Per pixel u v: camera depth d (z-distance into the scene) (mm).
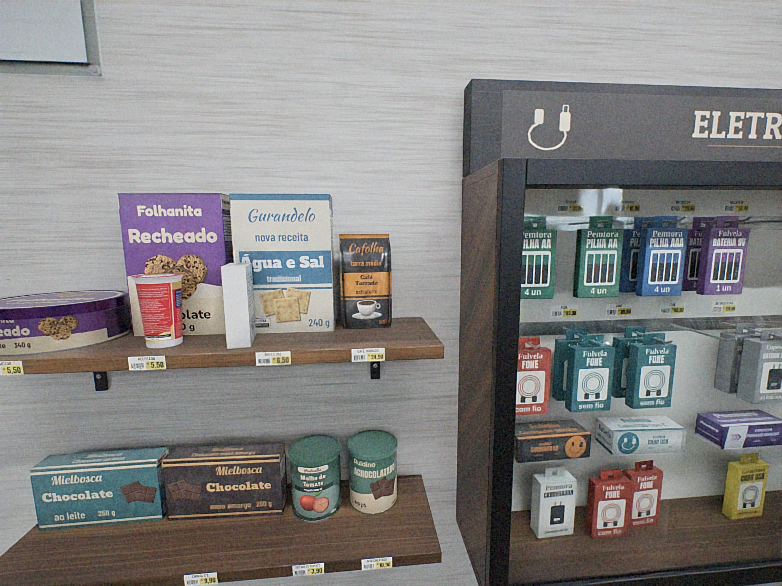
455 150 747
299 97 705
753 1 761
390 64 712
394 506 739
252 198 625
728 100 730
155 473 693
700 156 741
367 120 723
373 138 729
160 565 609
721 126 736
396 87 719
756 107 738
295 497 704
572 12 730
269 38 686
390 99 721
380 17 699
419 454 836
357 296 672
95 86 670
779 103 741
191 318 647
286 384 783
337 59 702
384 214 752
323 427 805
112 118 680
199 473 695
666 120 724
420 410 821
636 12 742
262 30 683
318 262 650
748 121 740
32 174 681
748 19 765
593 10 734
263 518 710
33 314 535
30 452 752
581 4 730
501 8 717
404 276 774
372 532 674
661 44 756
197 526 691
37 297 630
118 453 712
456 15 711
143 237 622
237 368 768
